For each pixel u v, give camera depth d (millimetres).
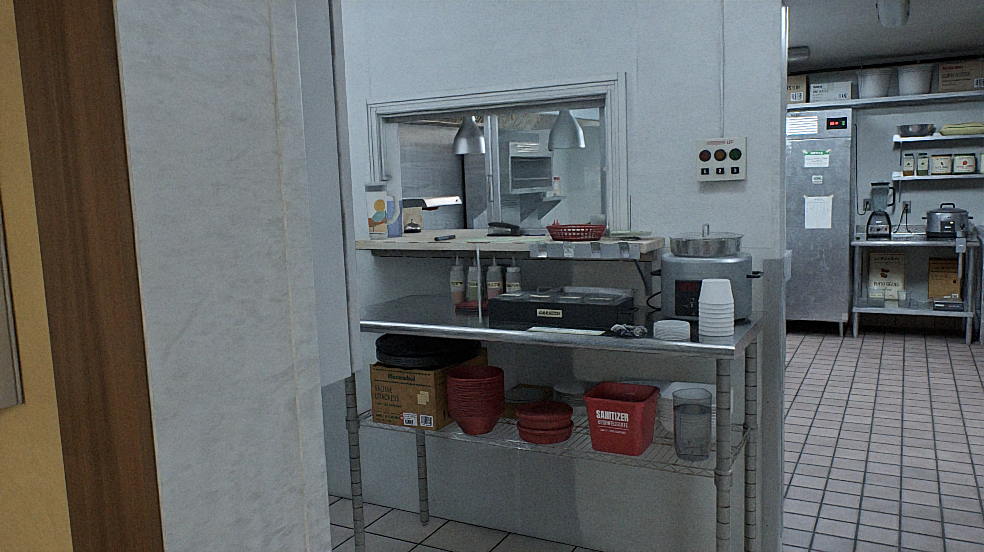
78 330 470
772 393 2756
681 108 2787
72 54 440
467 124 3504
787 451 4205
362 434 3691
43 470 519
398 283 3479
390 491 3653
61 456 507
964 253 6891
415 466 3563
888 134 7137
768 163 2670
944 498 3542
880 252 7153
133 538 470
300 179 558
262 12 525
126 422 459
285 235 549
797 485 3747
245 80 513
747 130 2689
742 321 2536
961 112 6845
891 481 3753
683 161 2807
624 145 2885
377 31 3366
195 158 479
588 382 3014
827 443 4300
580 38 2934
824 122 6714
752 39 2644
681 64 2768
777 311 2713
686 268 2504
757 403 2788
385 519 3542
